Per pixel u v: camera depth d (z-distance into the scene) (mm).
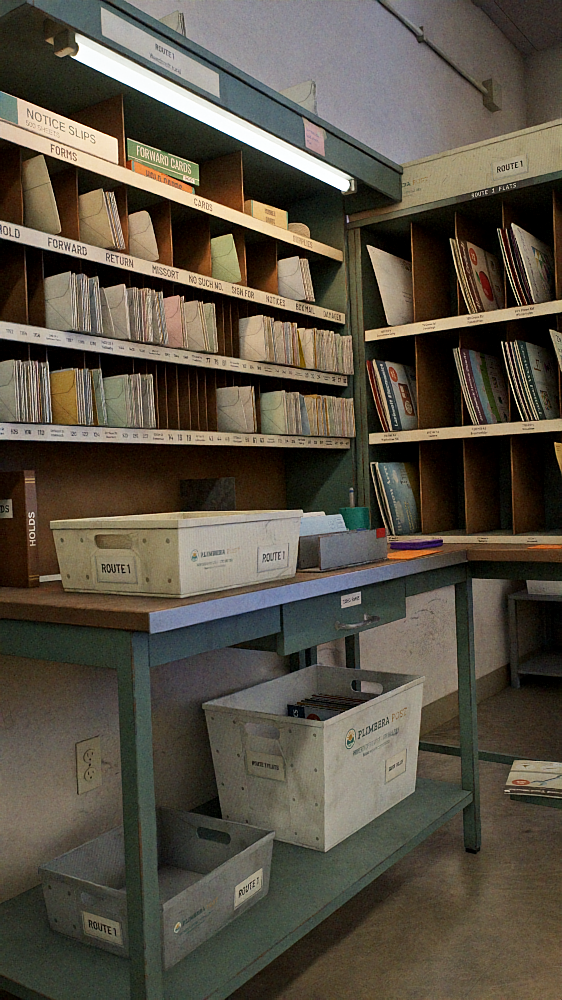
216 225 2036
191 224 1978
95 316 1585
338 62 2823
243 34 2407
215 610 1289
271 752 1883
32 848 1762
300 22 2644
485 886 1989
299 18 2640
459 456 2496
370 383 2342
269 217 2156
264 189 2328
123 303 1647
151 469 2038
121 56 1518
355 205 2325
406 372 2434
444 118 3490
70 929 1512
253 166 2158
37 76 1652
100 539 1405
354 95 2903
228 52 2350
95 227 1636
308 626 1566
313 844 1845
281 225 2191
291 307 2140
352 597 1693
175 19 1670
